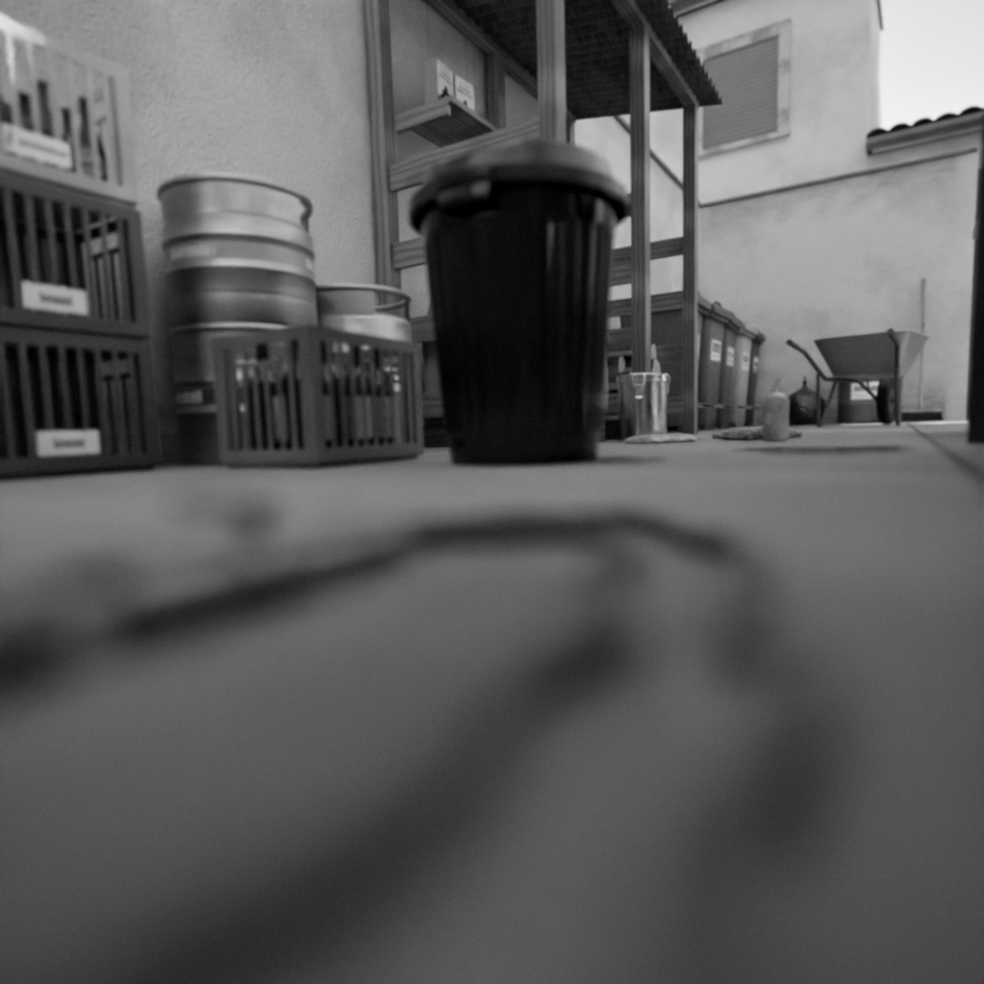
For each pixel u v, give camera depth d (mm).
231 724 174
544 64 2097
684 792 109
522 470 1121
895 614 252
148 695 195
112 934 81
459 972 92
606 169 1219
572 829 124
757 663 185
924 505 547
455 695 153
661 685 191
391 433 1626
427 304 2874
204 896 89
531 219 1153
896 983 89
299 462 1354
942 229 5629
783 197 6265
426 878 112
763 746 123
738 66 8845
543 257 1169
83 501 805
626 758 150
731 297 6617
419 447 1659
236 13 2013
